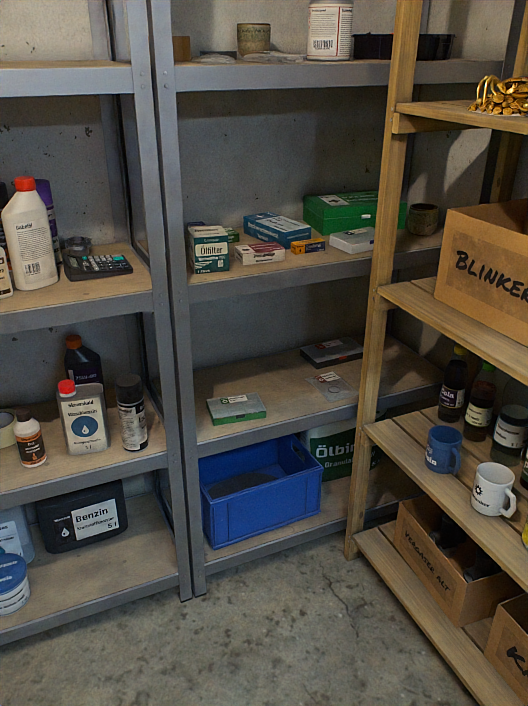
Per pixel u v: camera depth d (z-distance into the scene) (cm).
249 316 189.1
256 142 164.8
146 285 132.9
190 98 152.6
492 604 157.3
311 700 151.9
